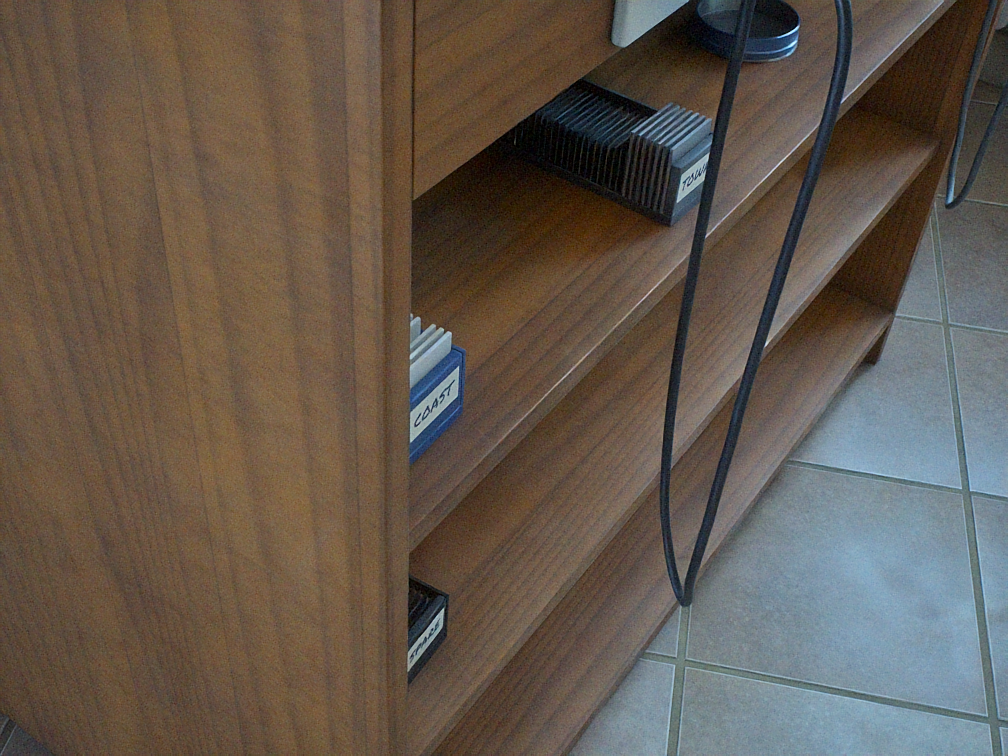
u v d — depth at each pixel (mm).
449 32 446
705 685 1235
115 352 647
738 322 1129
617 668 1141
